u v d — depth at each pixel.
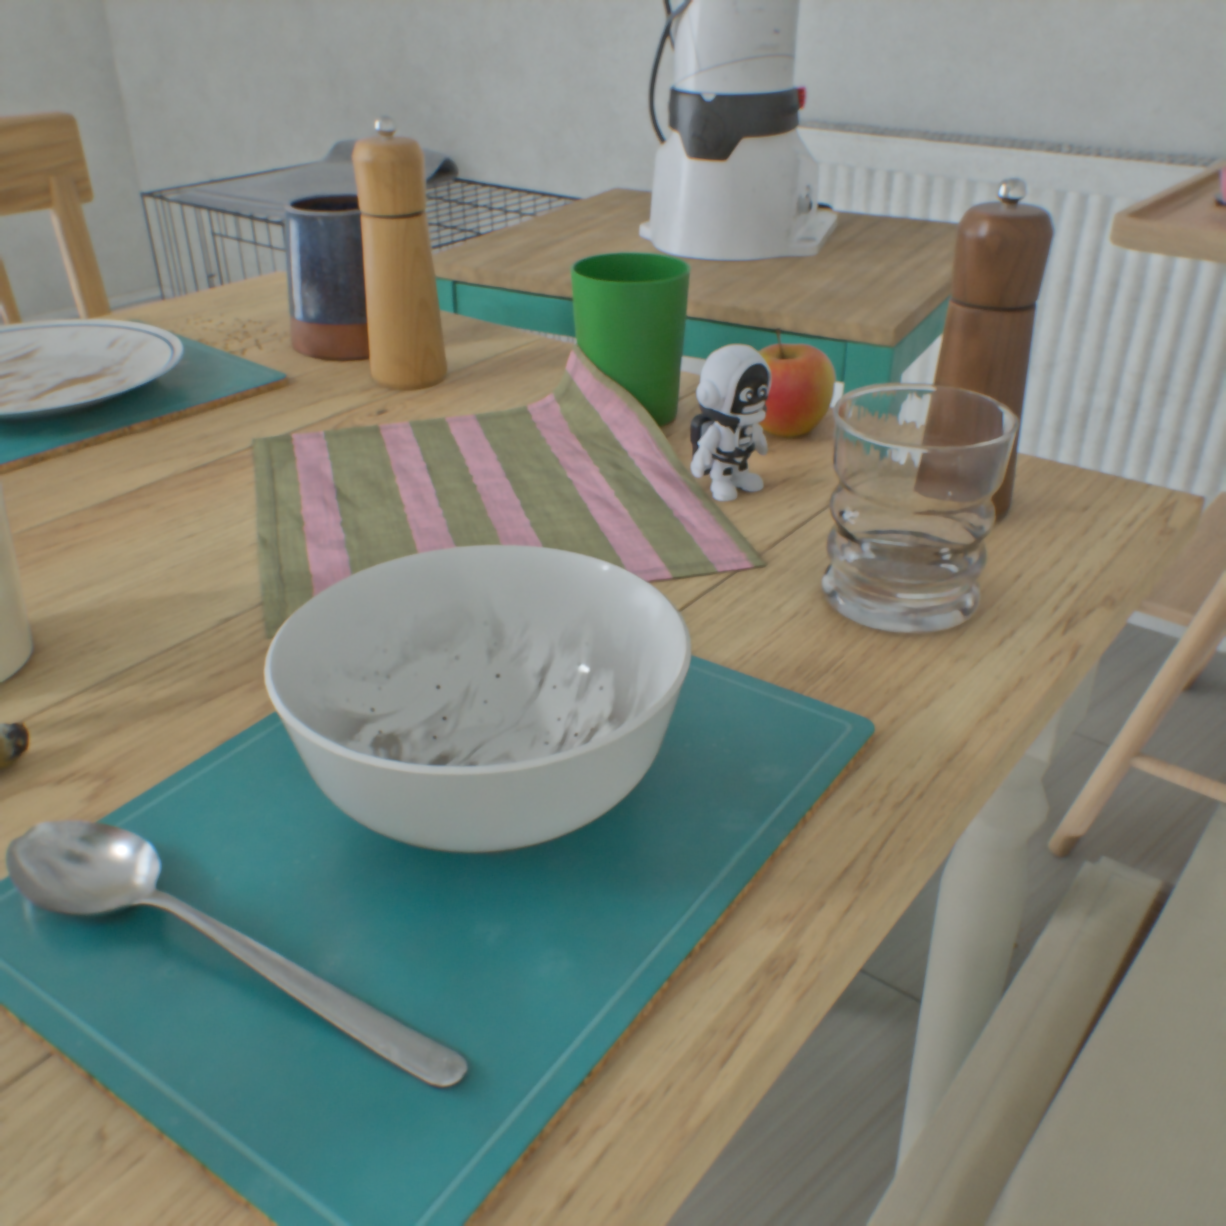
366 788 0.370
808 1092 1.212
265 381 0.850
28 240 3.103
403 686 0.474
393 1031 0.349
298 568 0.615
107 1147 0.328
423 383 0.851
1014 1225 0.557
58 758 0.479
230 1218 0.310
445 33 2.420
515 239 1.170
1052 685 0.522
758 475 0.700
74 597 0.592
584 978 0.370
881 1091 1.213
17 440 0.753
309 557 0.625
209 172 3.086
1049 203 1.706
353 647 0.460
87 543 0.643
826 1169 1.138
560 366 0.895
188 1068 0.342
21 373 0.846
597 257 0.783
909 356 0.979
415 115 2.561
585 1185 0.317
